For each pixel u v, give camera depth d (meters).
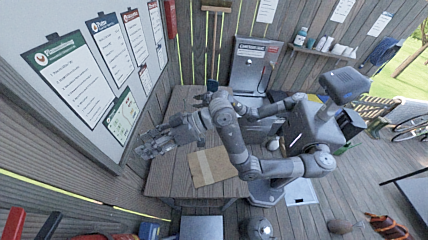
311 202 1.461
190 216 1.239
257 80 1.623
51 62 0.220
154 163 0.747
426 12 1.029
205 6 1.076
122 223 0.493
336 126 0.578
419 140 2.341
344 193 1.539
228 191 0.684
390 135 2.352
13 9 0.153
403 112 2.119
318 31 1.269
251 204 1.337
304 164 0.512
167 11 0.852
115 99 0.437
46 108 0.213
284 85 1.832
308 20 1.195
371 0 1.016
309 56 1.492
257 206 1.324
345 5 1.066
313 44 1.379
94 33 0.316
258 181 1.343
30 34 0.181
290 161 0.525
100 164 0.377
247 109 0.872
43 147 0.227
